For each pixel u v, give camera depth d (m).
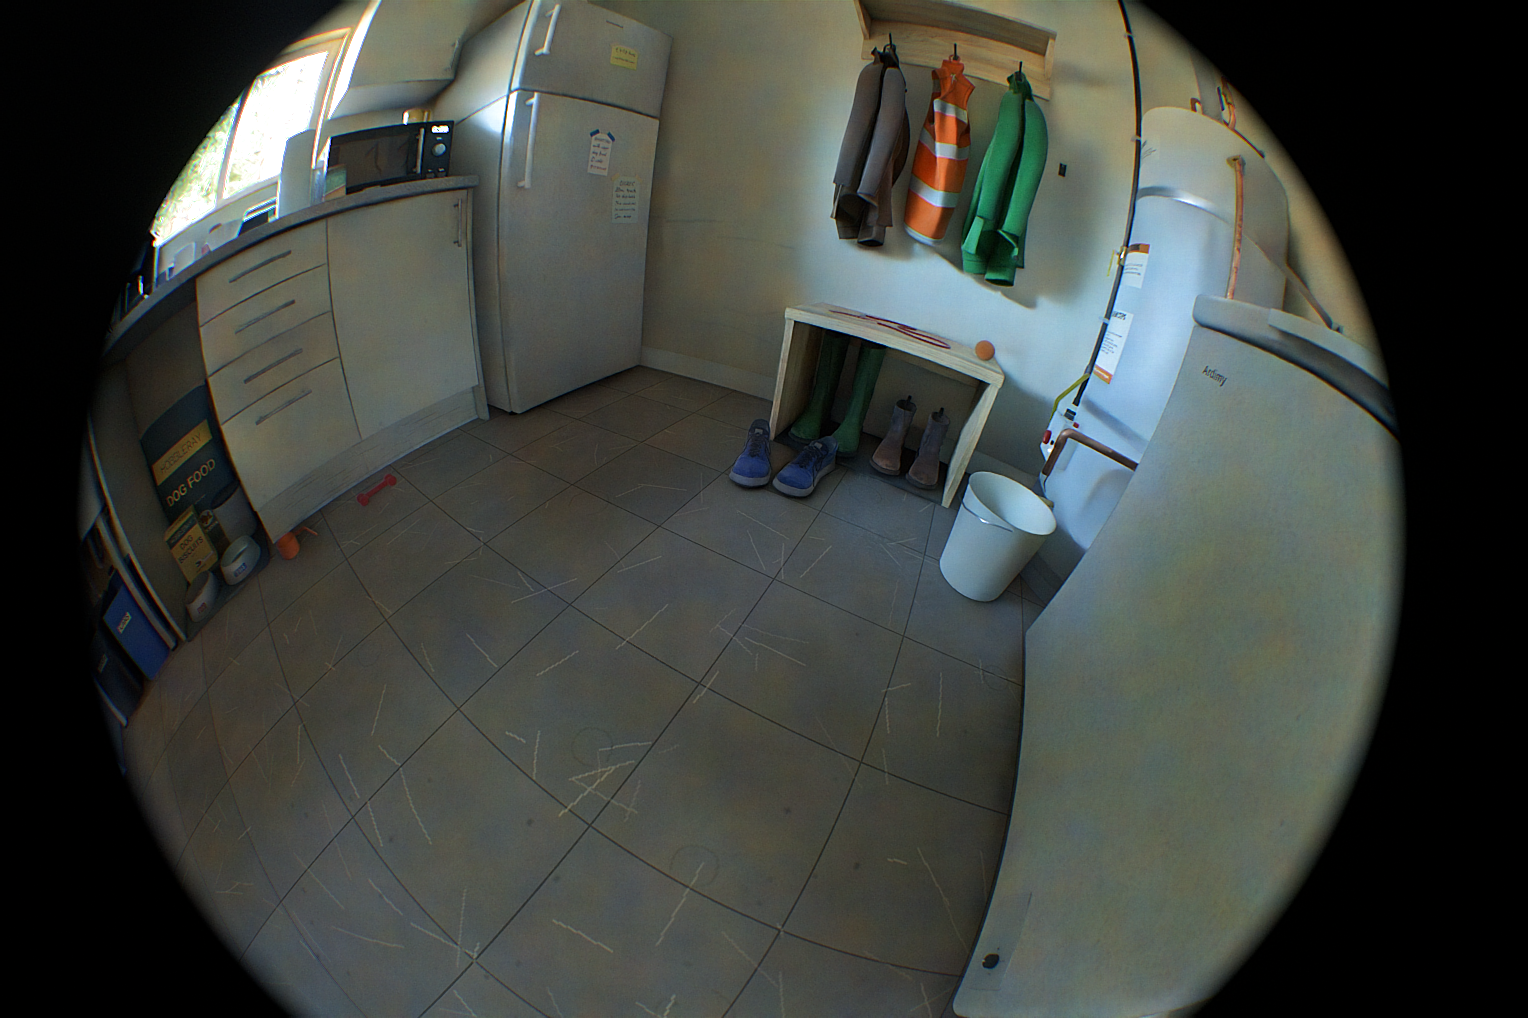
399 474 1.035
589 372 1.536
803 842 0.487
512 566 0.829
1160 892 0.115
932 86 0.696
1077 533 0.853
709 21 0.743
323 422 0.749
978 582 0.878
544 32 0.455
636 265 1.465
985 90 0.616
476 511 0.951
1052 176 0.711
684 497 1.098
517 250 0.975
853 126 0.801
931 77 0.671
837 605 0.864
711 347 1.696
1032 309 1.022
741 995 0.293
